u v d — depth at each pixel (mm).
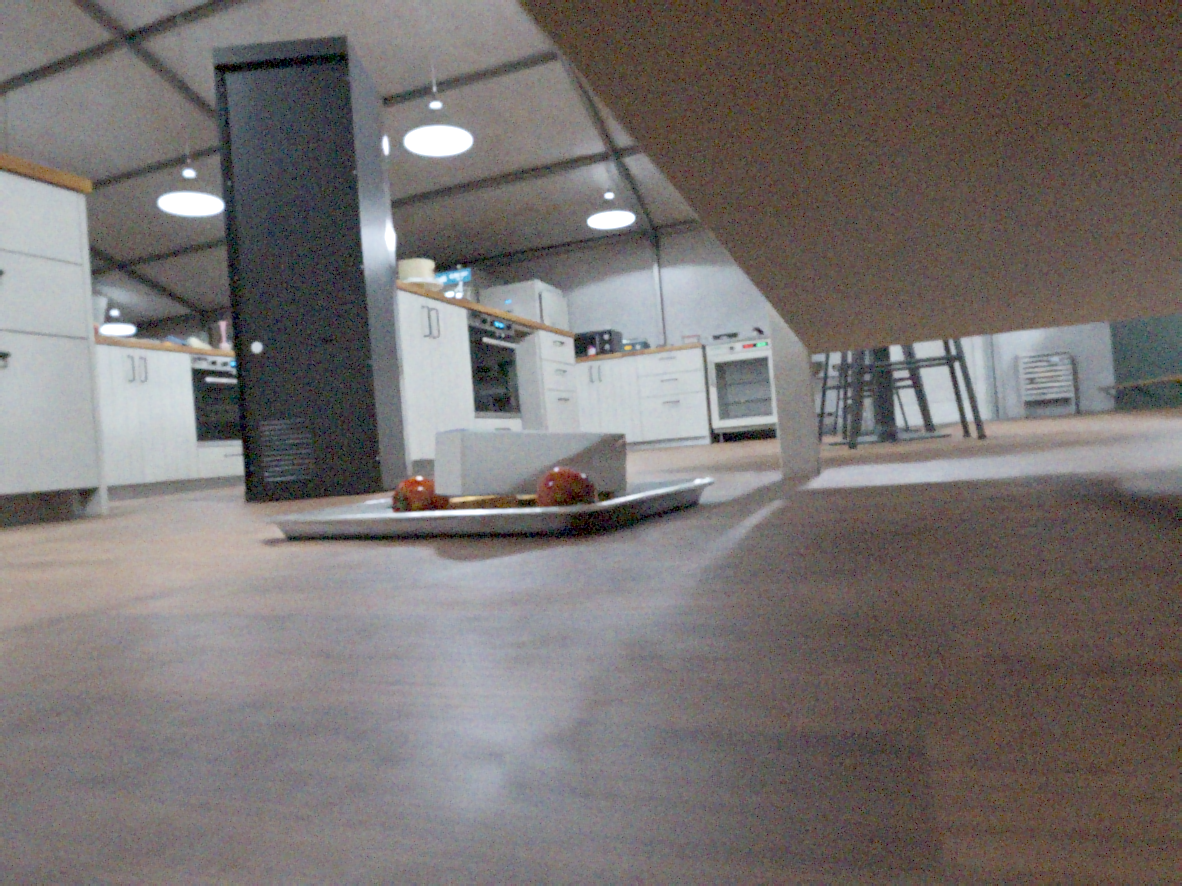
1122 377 6168
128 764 216
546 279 8240
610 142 6571
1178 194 445
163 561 762
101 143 6776
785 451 1249
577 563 525
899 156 344
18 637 420
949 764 174
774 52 240
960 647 261
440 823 167
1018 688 217
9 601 565
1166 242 581
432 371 3813
